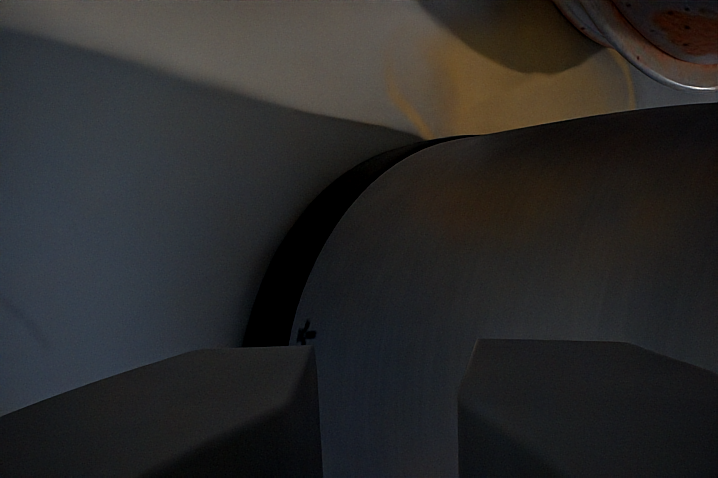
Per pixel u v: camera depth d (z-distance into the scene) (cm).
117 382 8.3
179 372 8.6
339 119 27.6
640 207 18.2
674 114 20.7
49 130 22.6
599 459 5.8
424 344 19.7
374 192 24.1
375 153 28.2
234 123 25.6
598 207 18.8
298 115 26.8
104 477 5.8
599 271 17.9
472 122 30.6
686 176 18.2
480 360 8.6
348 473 20.8
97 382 8.3
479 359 8.6
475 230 20.3
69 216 22.7
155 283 23.8
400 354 20.1
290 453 7.5
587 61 34.3
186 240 24.4
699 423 6.5
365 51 28.4
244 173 25.6
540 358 8.6
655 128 20.1
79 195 22.9
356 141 27.9
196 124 24.9
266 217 25.8
